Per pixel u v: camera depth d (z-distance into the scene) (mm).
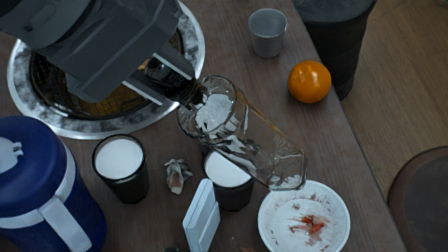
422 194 1219
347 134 995
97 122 1030
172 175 948
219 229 912
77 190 749
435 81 1924
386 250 879
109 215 933
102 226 888
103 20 448
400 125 1838
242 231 908
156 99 539
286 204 910
